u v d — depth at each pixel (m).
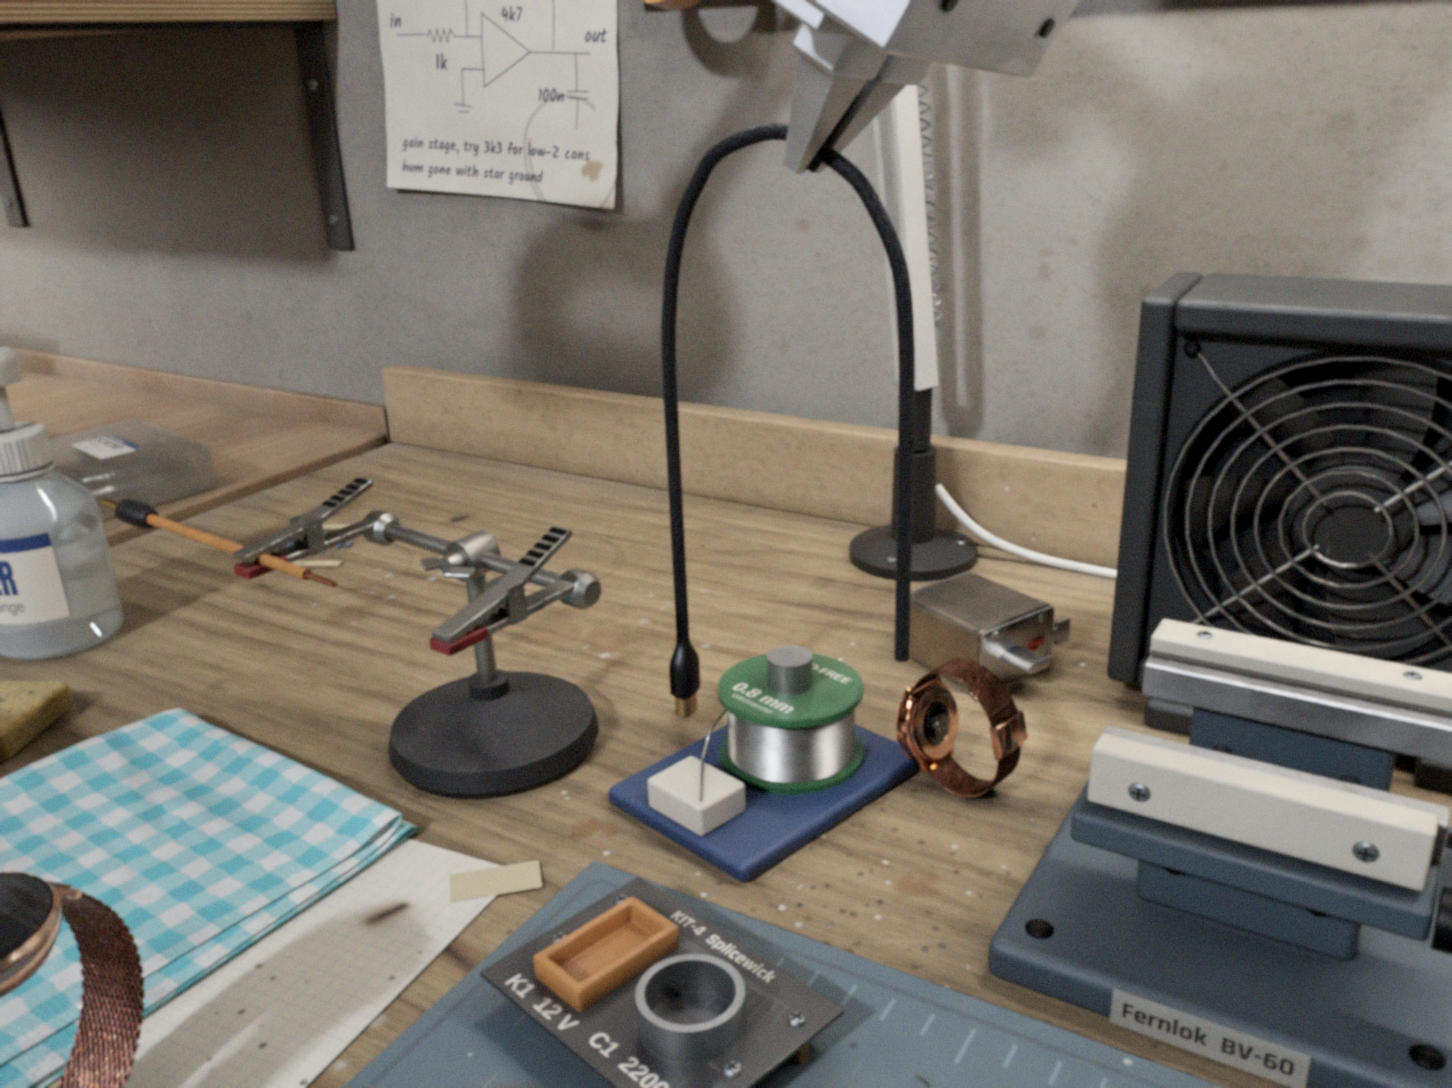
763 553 0.675
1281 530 0.450
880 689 0.529
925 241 0.588
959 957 0.374
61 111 1.011
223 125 0.915
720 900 0.403
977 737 0.490
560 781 0.472
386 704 0.533
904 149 0.568
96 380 1.099
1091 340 0.630
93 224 1.040
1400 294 0.432
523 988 0.346
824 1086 0.326
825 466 0.706
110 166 1.001
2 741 0.495
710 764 0.464
